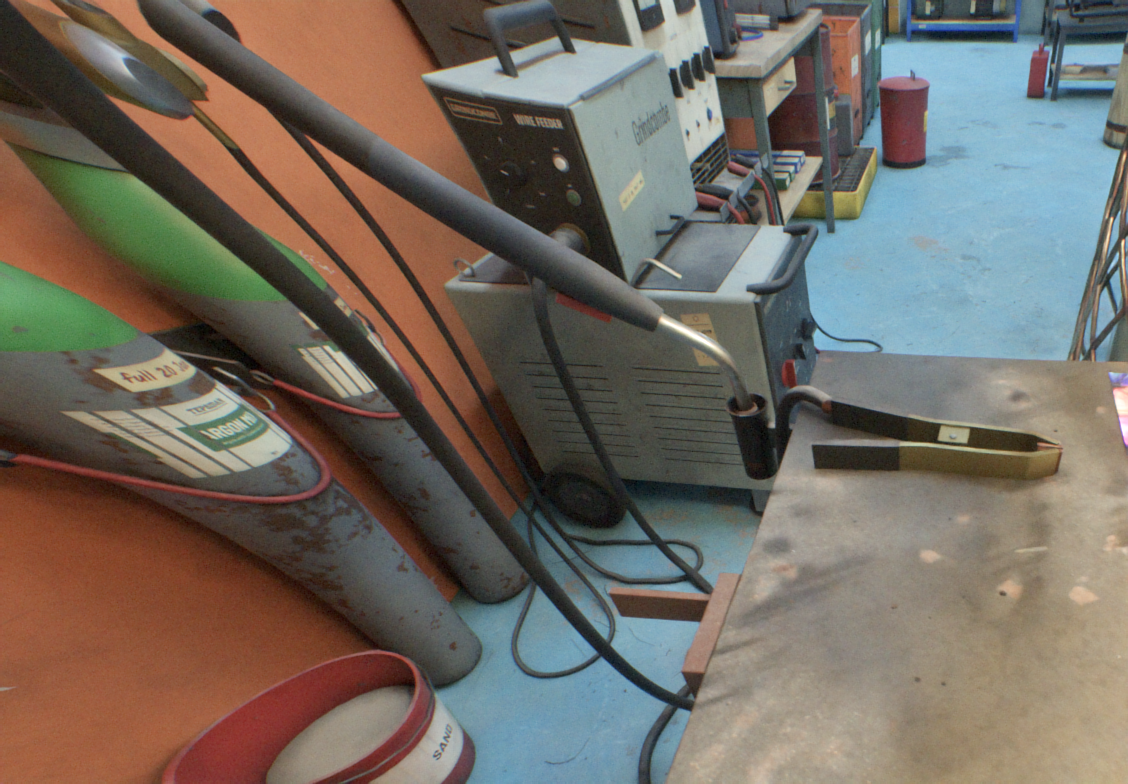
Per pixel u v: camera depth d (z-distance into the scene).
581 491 1.577
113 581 1.009
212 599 1.076
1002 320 2.438
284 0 1.238
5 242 0.978
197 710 1.084
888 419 0.512
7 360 0.840
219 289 0.969
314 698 1.118
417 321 1.361
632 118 1.151
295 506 0.997
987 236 2.991
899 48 6.242
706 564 1.584
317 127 0.425
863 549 0.438
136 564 1.020
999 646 0.382
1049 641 0.385
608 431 1.478
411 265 1.347
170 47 1.115
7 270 0.853
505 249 0.468
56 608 0.985
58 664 0.993
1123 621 0.395
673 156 1.324
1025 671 0.370
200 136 1.109
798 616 0.398
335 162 1.239
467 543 1.356
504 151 1.027
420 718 1.065
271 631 1.139
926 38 6.596
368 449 1.154
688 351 1.296
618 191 1.117
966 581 0.417
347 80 1.284
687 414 1.415
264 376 1.029
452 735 1.158
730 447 1.471
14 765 0.993
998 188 3.445
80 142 0.916
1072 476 0.490
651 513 1.710
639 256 1.209
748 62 1.813
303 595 1.175
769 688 0.363
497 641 1.427
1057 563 0.428
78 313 0.859
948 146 3.983
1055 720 0.349
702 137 1.690
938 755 0.335
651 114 1.221
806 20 2.291
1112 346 1.071
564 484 1.563
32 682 0.985
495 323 1.296
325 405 1.088
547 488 1.574
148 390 0.882
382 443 1.150
